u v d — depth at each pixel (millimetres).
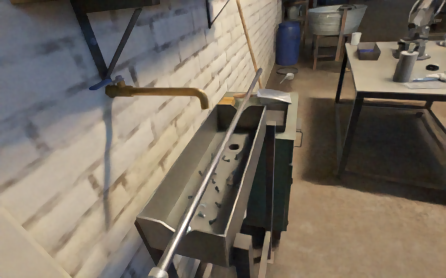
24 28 362
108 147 548
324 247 1243
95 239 534
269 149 807
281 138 904
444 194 1445
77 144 468
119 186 599
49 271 381
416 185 1431
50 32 400
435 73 1316
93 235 528
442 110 2258
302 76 3443
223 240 383
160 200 503
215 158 571
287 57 3836
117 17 546
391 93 1199
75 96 458
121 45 453
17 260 333
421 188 1502
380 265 1139
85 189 495
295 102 1155
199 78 1023
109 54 529
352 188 1562
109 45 526
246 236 426
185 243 430
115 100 558
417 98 1168
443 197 1428
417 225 1293
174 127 853
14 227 326
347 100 2644
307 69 3683
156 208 490
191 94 464
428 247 1187
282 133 933
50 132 415
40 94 392
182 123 905
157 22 696
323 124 2271
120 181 604
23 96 368
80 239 495
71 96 452
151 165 727
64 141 447
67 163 450
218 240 388
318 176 1688
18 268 335
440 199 1418
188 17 877
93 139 504
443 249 1171
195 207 454
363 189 1545
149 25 664
